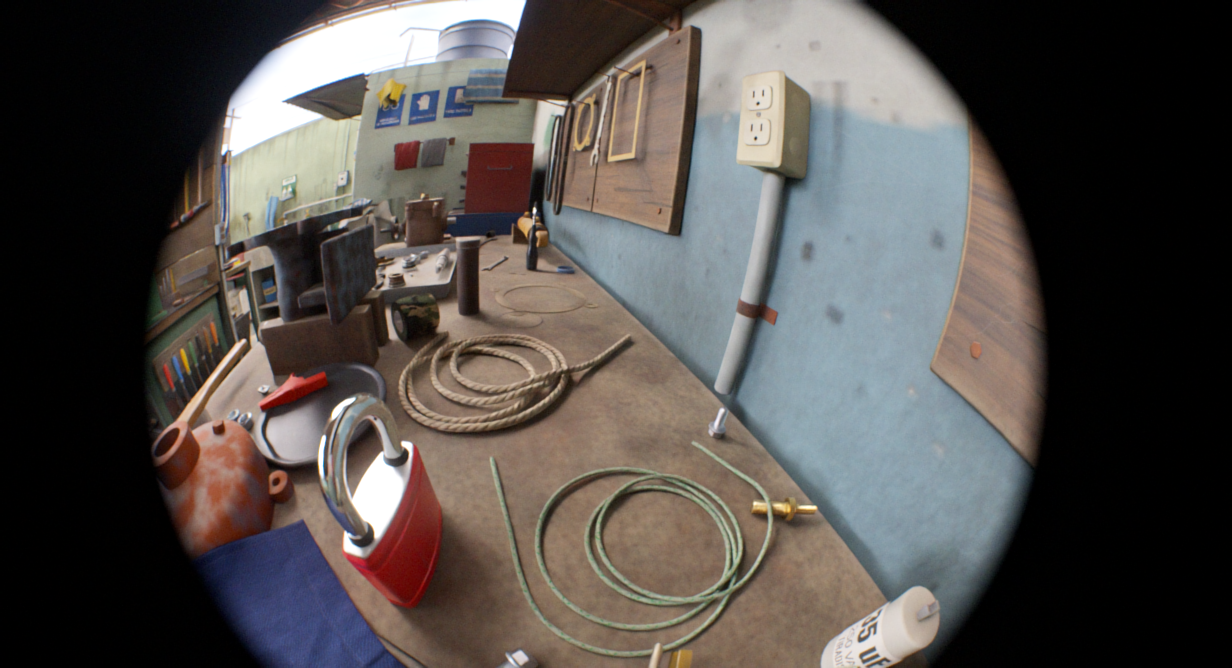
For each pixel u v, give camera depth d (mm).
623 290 614
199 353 514
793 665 88
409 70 1134
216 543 52
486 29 1458
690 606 137
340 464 83
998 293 56
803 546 167
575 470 227
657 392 328
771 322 283
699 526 189
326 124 1801
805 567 151
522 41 416
